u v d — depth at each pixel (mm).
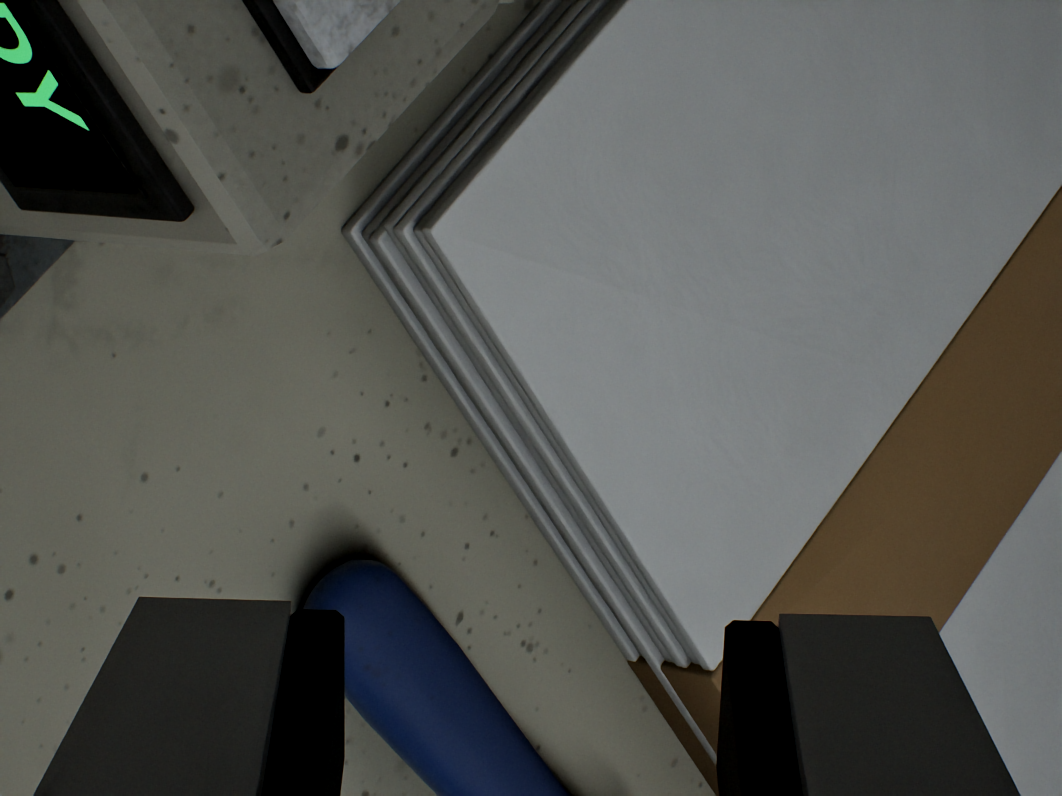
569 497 736
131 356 664
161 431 672
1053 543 858
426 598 732
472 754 715
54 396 651
